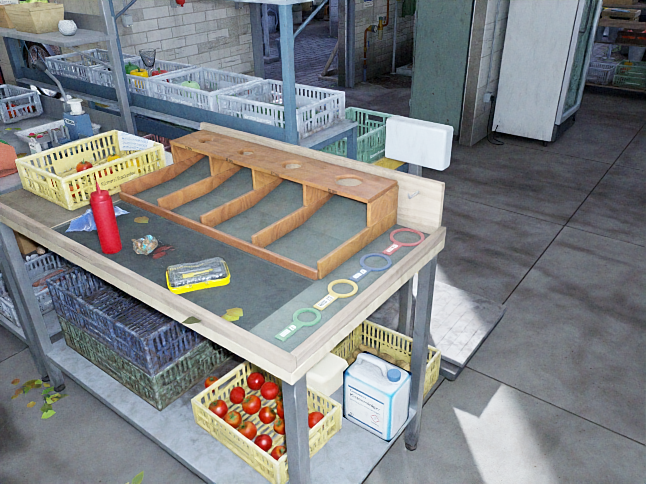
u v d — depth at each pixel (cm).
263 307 130.4
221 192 187.1
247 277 141.8
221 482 166.4
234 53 506.1
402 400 175.6
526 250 323.0
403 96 622.1
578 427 208.7
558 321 264.6
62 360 215.2
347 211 168.2
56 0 448.5
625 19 597.7
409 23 737.7
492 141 487.3
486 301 265.5
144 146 203.2
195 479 191.8
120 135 211.6
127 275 139.4
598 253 318.5
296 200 176.8
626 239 332.1
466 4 433.9
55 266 269.2
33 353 227.0
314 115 200.9
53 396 227.0
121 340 186.4
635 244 327.2
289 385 117.8
